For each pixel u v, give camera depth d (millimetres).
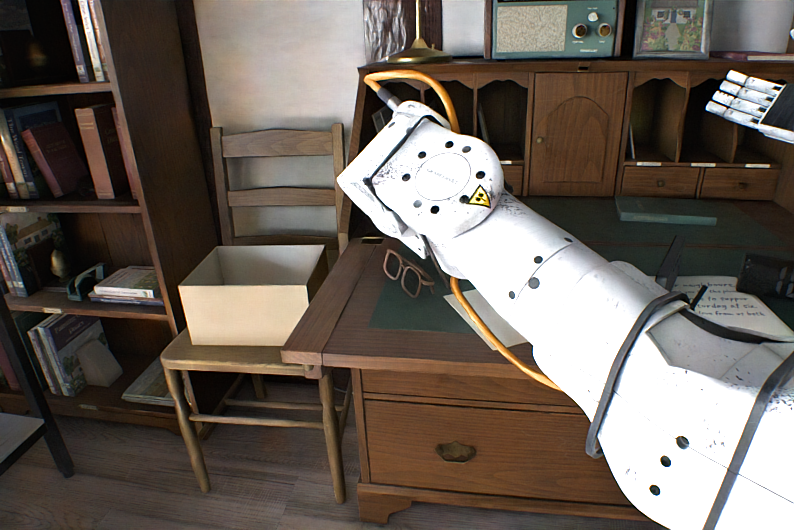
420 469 1185
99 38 1158
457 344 636
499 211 358
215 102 1433
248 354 1188
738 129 1212
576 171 1126
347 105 1376
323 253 1329
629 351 275
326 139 1366
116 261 1694
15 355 1250
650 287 306
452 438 1129
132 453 1521
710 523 229
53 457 1401
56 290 1541
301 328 686
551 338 311
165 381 1649
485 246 351
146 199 1247
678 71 1012
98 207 1277
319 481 1406
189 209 1439
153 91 1254
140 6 1185
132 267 1628
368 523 1275
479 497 1186
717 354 272
